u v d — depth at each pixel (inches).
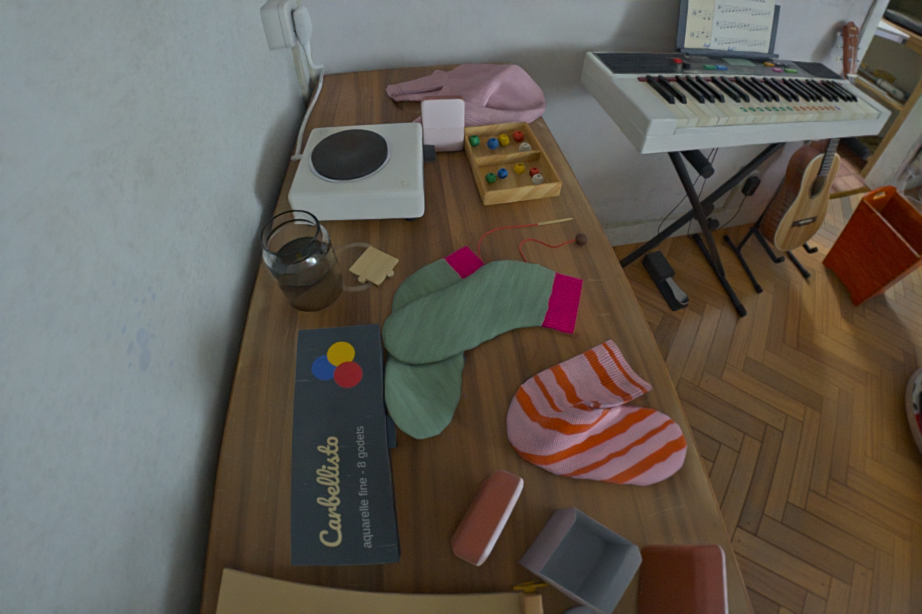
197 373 11.54
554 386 11.89
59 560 4.06
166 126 11.59
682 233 52.29
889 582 13.98
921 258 27.65
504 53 32.81
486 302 14.62
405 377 12.34
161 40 11.18
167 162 11.58
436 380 12.41
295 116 27.32
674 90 23.70
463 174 21.24
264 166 20.74
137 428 7.89
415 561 8.09
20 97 5.72
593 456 9.89
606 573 6.59
